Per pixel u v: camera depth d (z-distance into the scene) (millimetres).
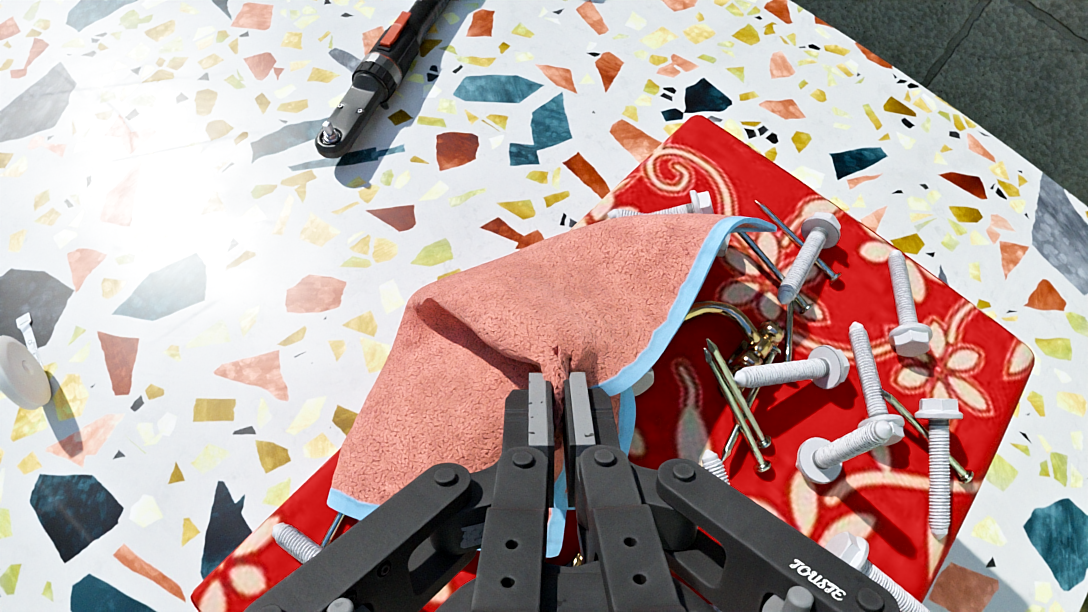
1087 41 555
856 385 234
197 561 343
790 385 233
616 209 259
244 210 456
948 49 678
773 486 215
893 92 557
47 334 401
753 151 285
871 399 222
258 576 192
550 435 154
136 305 415
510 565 110
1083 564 366
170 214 451
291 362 404
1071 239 492
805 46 577
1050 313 455
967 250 478
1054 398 421
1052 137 648
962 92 699
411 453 198
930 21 672
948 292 256
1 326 401
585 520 148
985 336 247
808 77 557
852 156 515
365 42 544
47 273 422
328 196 465
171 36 541
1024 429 409
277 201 461
